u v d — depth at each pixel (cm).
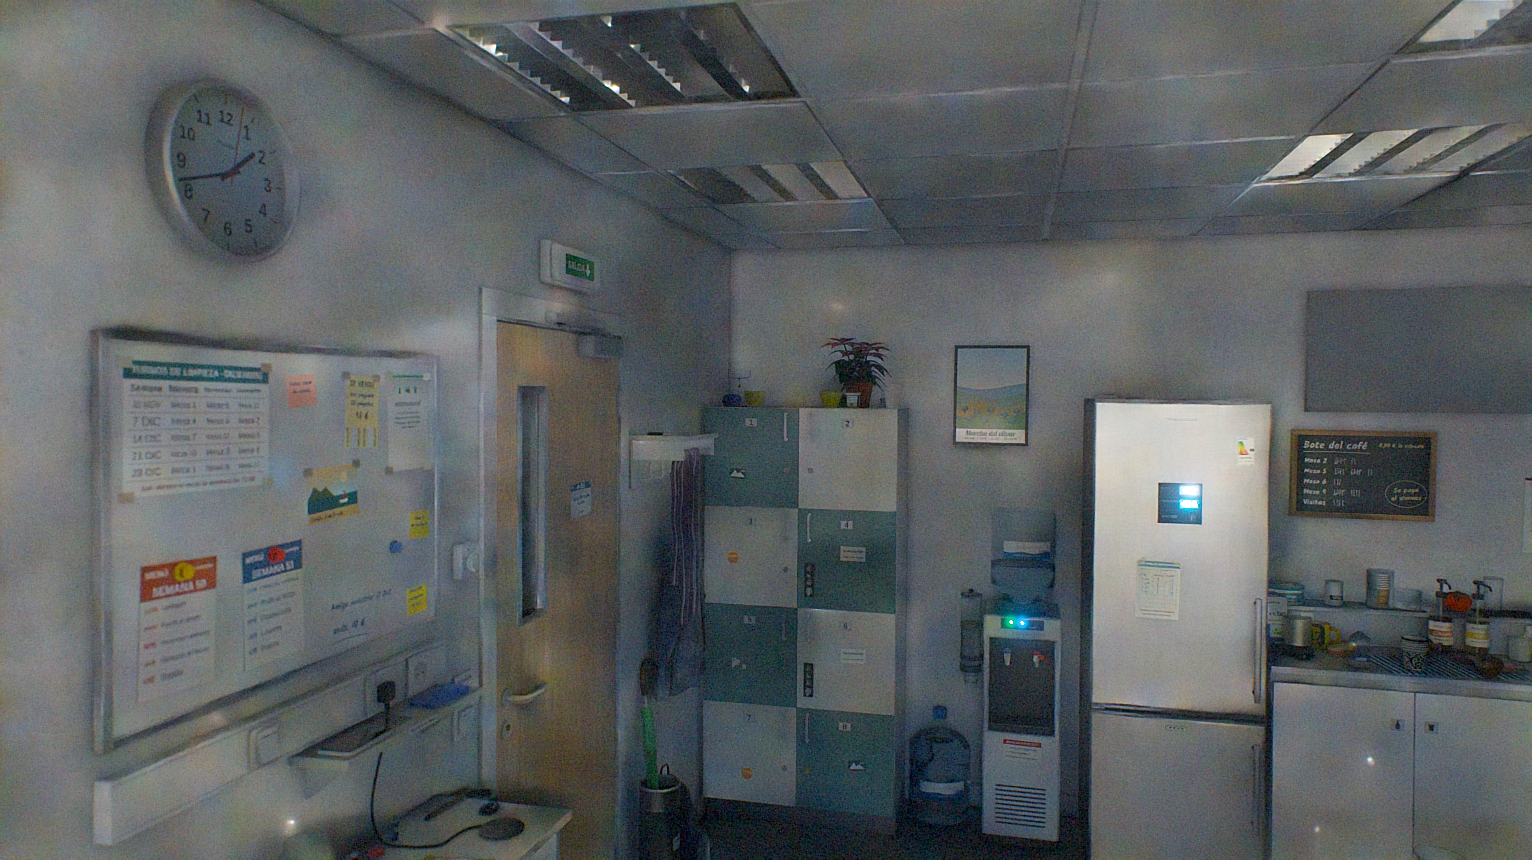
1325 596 408.0
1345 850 363.1
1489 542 402.9
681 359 405.4
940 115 244.9
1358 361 408.5
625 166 301.9
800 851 406.0
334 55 198.8
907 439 449.6
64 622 144.8
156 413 157.6
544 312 284.6
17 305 137.5
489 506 256.5
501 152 262.4
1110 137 265.4
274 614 183.0
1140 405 365.8
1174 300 427.5
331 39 196.5
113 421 150.4
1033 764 407.4
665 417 387.8
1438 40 197.1
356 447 204.6
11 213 136.6
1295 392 417.6
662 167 302.2
